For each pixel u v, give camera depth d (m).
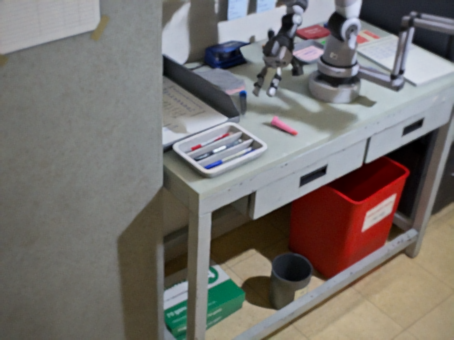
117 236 1.575
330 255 2.387
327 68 1.860
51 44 1.207
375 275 2.483
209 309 2.187
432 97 2.023
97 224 1.511
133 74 1.365
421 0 2.205
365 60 2.136
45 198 1.375
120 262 1.627
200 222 1.584
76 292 1.576
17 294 1.456
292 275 2.392
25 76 1.204
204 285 1.726
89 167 1.412
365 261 2.337
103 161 1.429
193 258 1.663
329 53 1.855
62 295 1.550
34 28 1.167
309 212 2.382
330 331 2.252
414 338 2.241
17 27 1.144
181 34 1.992
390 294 2.406
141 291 1.735
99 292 1.630
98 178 1.444
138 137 1.461
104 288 1.635
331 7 2.377
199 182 1.563
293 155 1.695
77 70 1.272
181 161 1.629
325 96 1.892
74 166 1.384
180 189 1.593
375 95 1.949
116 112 1.386
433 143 2.403
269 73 2.027
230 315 2.290
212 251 2.548
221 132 1.720
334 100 1.890
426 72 2.064
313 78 1.914
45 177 1.349
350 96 1.891
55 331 1.596
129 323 1.769
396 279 2.470
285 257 2.341
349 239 2.289
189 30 2.004
